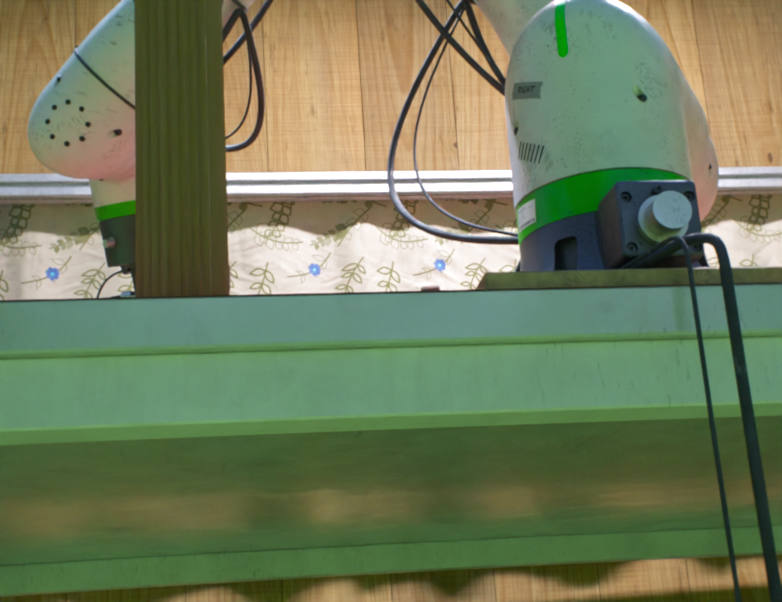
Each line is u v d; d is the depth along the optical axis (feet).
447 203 7.188
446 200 7.192
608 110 2.839
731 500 5.325
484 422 2.474
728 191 7.297
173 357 2.333
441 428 3.276
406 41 7.693
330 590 6.642
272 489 4.174
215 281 2.529
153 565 6.133
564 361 2.427
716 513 5.815
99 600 6.503
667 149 2.853
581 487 4.623
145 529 5.033
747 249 7.331
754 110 7.807
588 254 2.747
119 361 2.318
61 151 3.717
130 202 4.142
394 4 7.762
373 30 7.691
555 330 2.409
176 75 2.624
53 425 2.268
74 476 3.645
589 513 5.504
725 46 7.924
